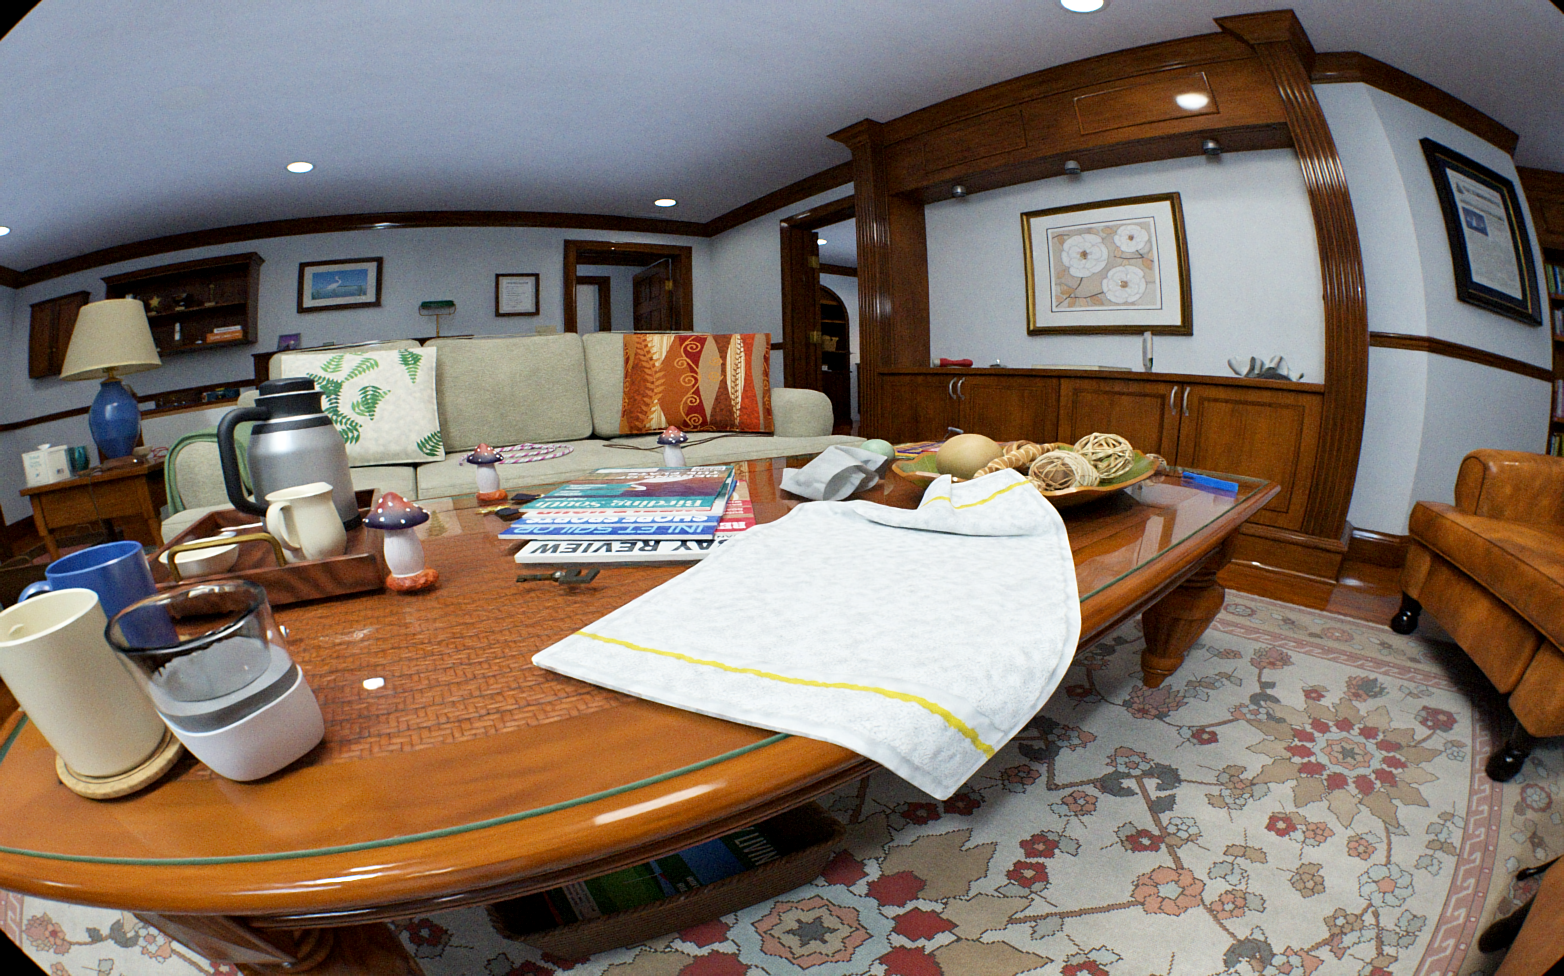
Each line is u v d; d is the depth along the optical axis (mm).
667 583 415
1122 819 564
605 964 350
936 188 2378
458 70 1364
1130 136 1501
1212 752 670
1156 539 513
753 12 1244
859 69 1711
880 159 2458
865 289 2693
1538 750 295
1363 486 1395
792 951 391
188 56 516
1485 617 520
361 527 558
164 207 1561
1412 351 1146
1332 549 1253
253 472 459
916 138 2275
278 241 2570
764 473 946
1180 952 293
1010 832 578
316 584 353
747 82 1834
